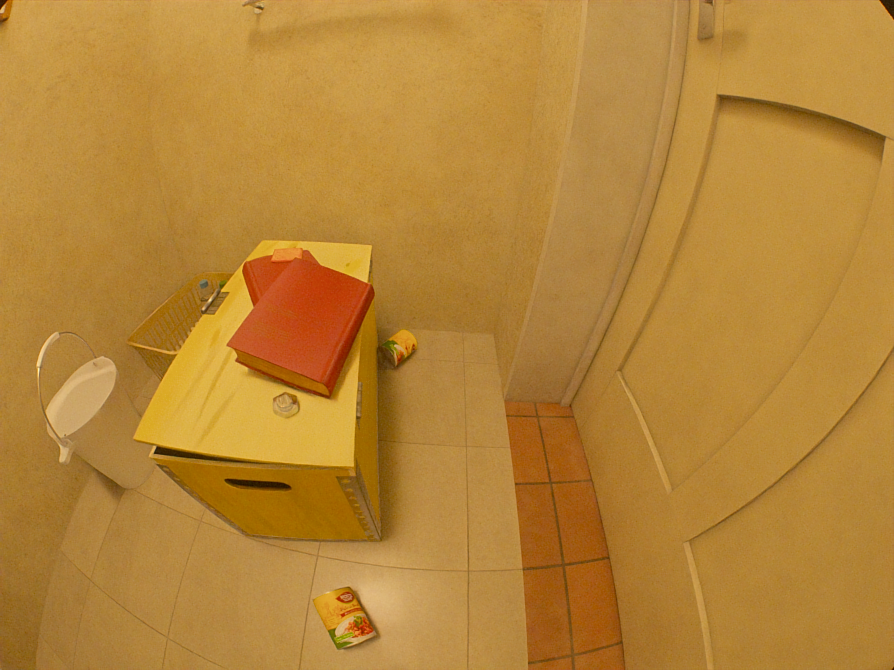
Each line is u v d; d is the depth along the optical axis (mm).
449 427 771
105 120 356
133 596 285
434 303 1003
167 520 458
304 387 380
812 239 165
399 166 727
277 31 451
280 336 373
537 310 653
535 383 799
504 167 721
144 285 712
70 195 338
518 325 754
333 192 769
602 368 678
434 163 722
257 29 434
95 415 356
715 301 347
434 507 605
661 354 480
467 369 937
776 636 93
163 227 754
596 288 610
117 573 304
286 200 776
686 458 378
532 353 732
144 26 283
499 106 617
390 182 755
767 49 114
